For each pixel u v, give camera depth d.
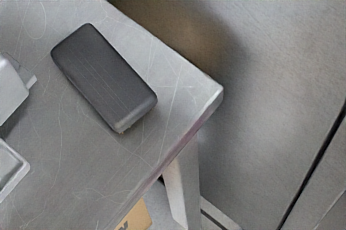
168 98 0.684
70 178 0.664
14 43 0.709
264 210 1.134
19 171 0.649
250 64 0.678
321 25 0.520
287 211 1.070
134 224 1.180
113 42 0.705
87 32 0.669
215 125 0.932
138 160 0.667
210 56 0.736
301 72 0.612
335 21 0.501
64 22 0.714
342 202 1.550
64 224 0.650
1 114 0.652
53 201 0.658
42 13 0.718
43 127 0.680
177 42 0.771
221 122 0.902
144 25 0.801
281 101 0.700
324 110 0.643
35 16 0.717
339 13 0.488
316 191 0.859
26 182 0.664
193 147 0.864
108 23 0.711
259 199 1.097
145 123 0.677
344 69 0.551
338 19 0.495
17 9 0.720
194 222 1.295
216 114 0.889
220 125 0.916
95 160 0.668
